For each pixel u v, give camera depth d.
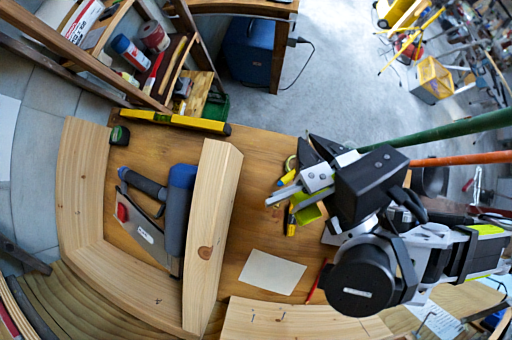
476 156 0.433
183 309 0.251
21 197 0.142
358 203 0.113
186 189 0.363
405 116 1.336
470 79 1.215
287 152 0.459
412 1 0.780
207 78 0.876
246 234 0.451
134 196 0.454
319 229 0.451
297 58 1.353
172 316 0.277
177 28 0.651
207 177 0.261
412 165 1.001
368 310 0.090
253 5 0.488
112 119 0.464
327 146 0.236
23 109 0.124
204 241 0.257
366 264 0.101
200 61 0.987
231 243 0.450
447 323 0.206
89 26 0.183
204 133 0.461
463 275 0.083
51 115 0.225
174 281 0.416
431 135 0.483
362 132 1.328
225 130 0.408
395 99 1.342
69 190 0.295
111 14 0.184
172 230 0.360
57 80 0.209
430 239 0.103
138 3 0.334
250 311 0.382
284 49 0.757
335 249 0.448
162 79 0.529
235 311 0.370
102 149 0.423
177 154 0.459
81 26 0.161
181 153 0.459
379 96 1.342
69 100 0.278
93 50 0.186
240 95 1.339
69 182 0.295
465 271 0.083
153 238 0.401
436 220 0.205
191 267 0.255
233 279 0.445
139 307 0.258
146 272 0.401
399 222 0.263
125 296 0.267
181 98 0.866
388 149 0.125
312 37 1.364
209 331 0.310
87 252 0.330
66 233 0.272
